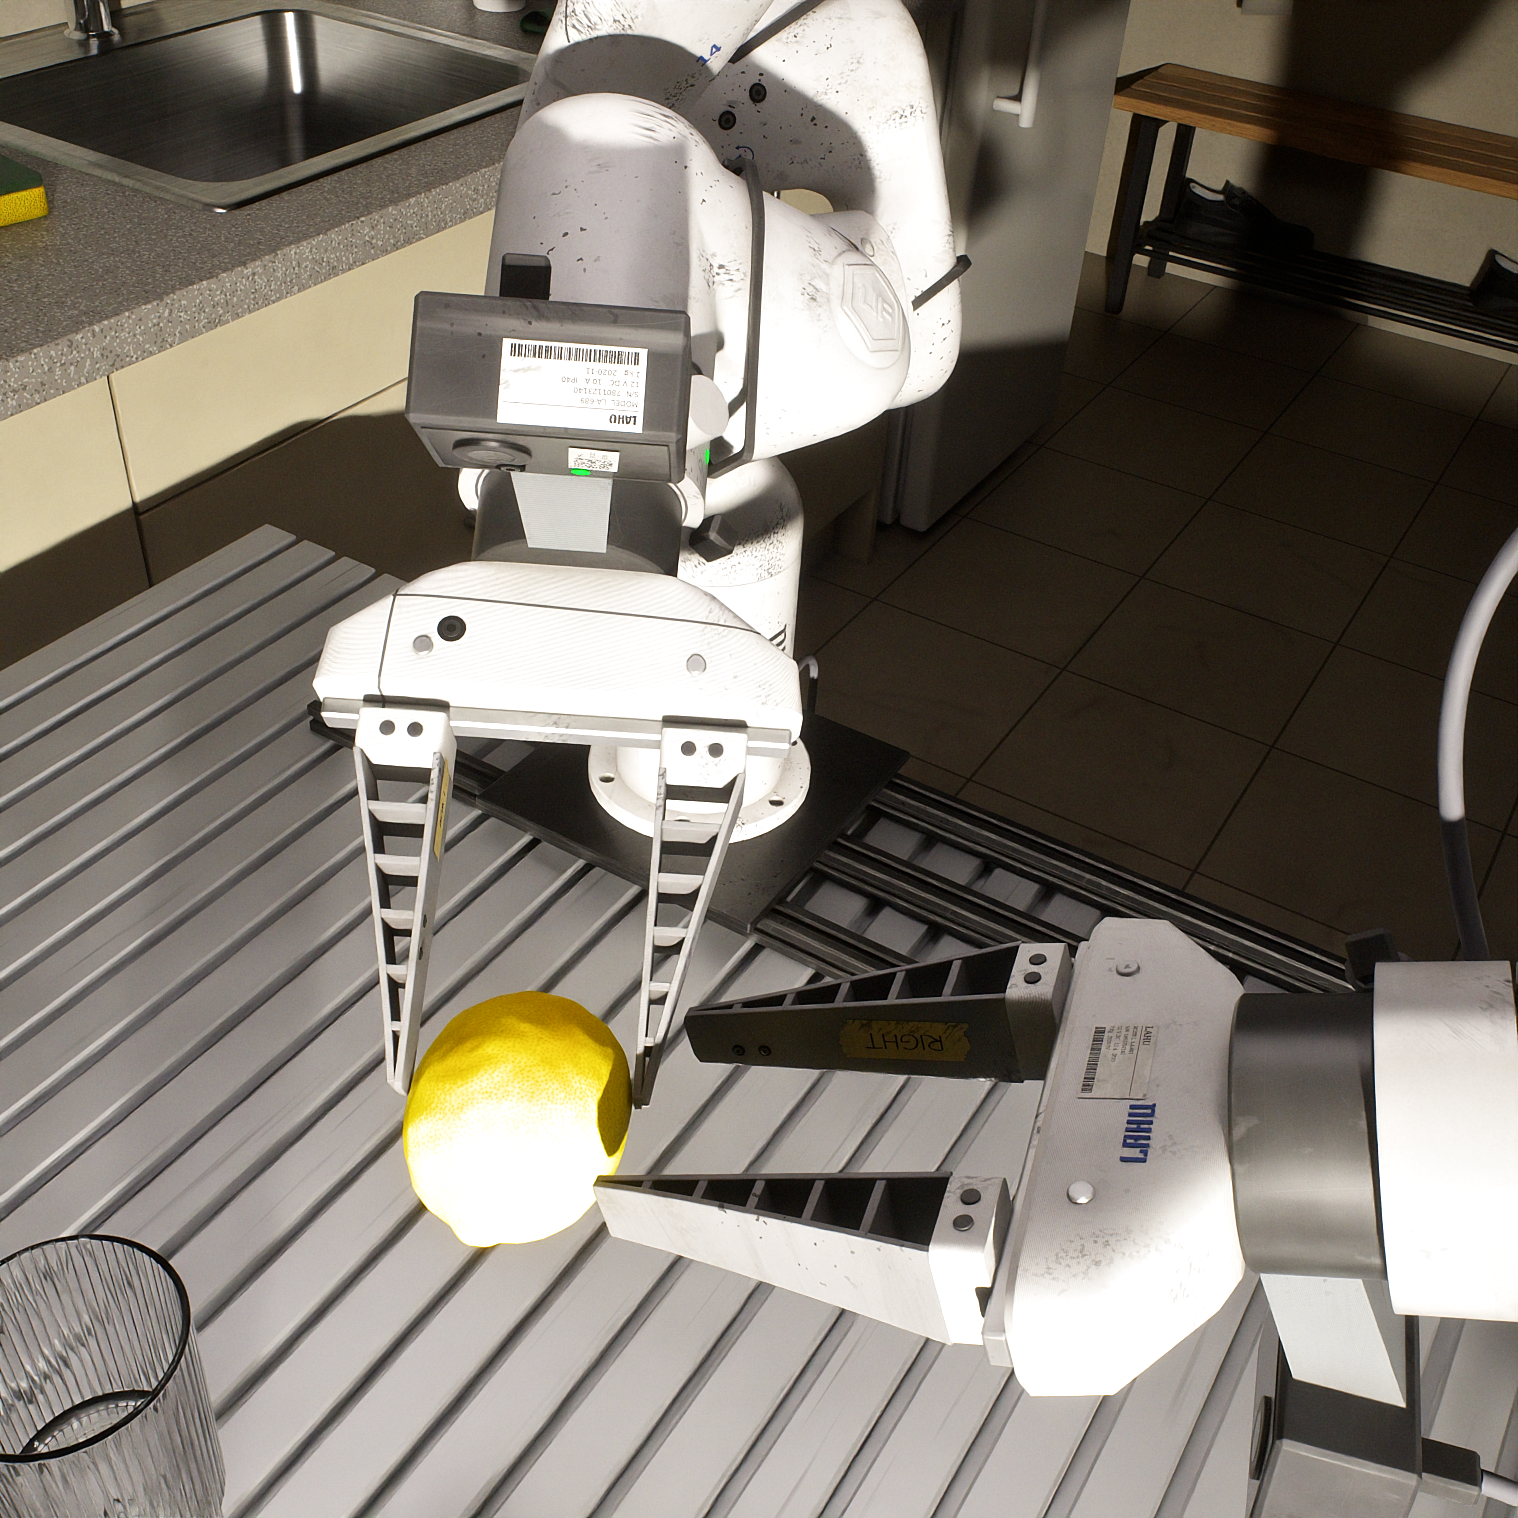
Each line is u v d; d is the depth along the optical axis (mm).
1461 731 387
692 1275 712
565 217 499
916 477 2692
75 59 1658
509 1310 694
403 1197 735
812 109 742
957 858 937
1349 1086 342
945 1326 358
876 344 563
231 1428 646
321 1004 822
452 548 1721
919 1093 800
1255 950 867
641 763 892
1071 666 2536
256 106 1865
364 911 884
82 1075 779
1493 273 3339
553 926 875
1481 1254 326
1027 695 2469
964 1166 767
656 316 395
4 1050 795
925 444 2650
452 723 476
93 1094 770
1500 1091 325
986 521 2872
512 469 425
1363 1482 376
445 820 478
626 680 470
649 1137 769
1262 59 3492
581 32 581
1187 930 888
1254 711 2470
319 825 928
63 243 1296
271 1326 682
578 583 479
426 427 396
